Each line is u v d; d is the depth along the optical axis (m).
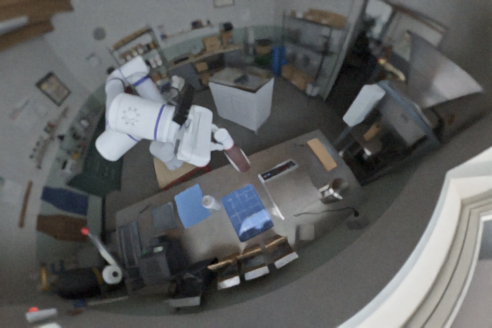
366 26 1.420
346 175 0.759
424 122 0.327
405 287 0.094
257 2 1.646
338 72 1.641
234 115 1.915
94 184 1.378
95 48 1.107
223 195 0.779
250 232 0.672
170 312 0.304
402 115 0.499
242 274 0.579
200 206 0.757
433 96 0.254
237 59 2.396
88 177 1.214
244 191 0.776
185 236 0.685
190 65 2.110
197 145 0.308
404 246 0.155
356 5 0.639
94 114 1.758
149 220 0.735
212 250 0.644
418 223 0.167
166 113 0.255
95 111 1.763
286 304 0.229
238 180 0.813
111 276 0.390
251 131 2.122
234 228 0.688
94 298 0.370
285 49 2.205
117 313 0.252
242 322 0.208
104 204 1.728
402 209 0.282
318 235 0.628
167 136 0.279
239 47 2.140
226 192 0.786
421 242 0.122
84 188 1.302
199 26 1.834
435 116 0.351
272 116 2.244
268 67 3.195
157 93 0.656
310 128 2.068
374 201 0.564
